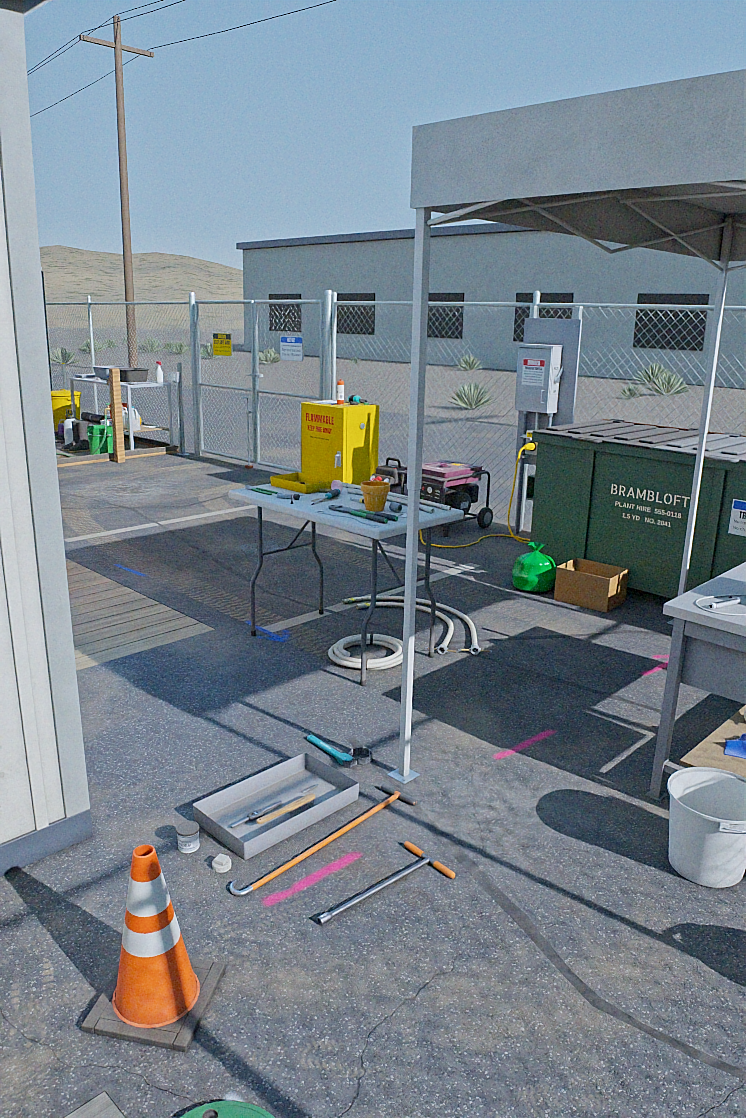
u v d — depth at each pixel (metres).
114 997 2.036
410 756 3.273
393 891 2.493
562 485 5.344
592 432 5.357
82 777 2.638
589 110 2.072
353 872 2.576
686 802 2.712
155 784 3.032
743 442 5.035
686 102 1.899
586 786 3.082
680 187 3.509
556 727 3.529
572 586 5.035
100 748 3.272
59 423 11.000
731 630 2.672
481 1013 2.048
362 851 2.680
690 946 2.281
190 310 9.544
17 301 2.166
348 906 2.402
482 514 6.772
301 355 8.379
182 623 4.617
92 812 2.848
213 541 6.286
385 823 2.833
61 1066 1.862
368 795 2.998
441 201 2.457
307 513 3.868
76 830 2.664
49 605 2.427
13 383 2.221
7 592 2.328
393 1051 1.933
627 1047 1.951
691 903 2.456
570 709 3.696
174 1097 1.797
